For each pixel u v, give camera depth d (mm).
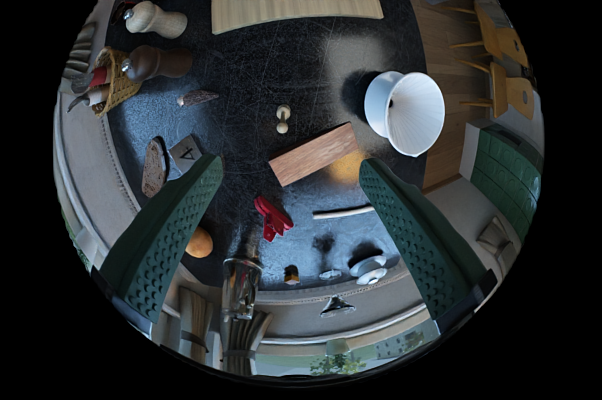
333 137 326
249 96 305
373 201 86
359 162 356
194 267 484
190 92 276
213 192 89
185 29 248
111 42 208
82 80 89
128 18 102
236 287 347
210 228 404
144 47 142
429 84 205
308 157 327
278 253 440
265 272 478
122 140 312
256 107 312
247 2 229
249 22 244
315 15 252
